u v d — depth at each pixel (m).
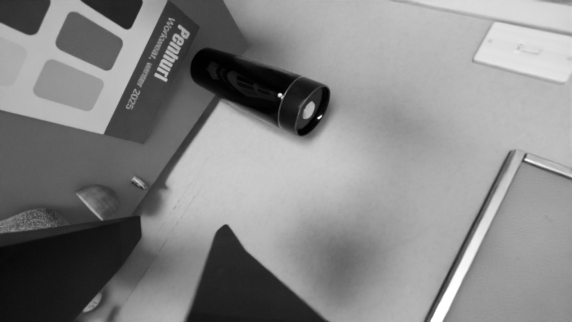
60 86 0.319
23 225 0.329
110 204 0.387
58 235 0.078
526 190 0.357
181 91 0.466
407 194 0.407
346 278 0.393
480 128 0.407
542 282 0.323
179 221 0.501
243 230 0.461
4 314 0.067
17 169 0.326
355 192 0.429
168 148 0.498
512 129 0.395
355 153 0.449
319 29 0.552
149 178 0.493
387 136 0.443
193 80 0.469
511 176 0.361
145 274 0.486
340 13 0.550
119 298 0.485
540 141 0.380
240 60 0.417
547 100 0.394
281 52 0.561
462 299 0.339
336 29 0.540
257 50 0.581
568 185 0.346
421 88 0.453
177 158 0.548
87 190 0.381
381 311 0.369
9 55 0.273
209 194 0.501
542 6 0.431
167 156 0.504
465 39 0.459
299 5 0.588
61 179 0.371
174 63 0.424
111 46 0.343
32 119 0.316
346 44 0.522
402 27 0.500
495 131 0.400
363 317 0.372
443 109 0.432
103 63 0.344
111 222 0.100
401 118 0.446
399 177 0.417
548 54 0.406
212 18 0.451
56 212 0.370
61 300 0.082
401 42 0.491
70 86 0.327
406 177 0.415
